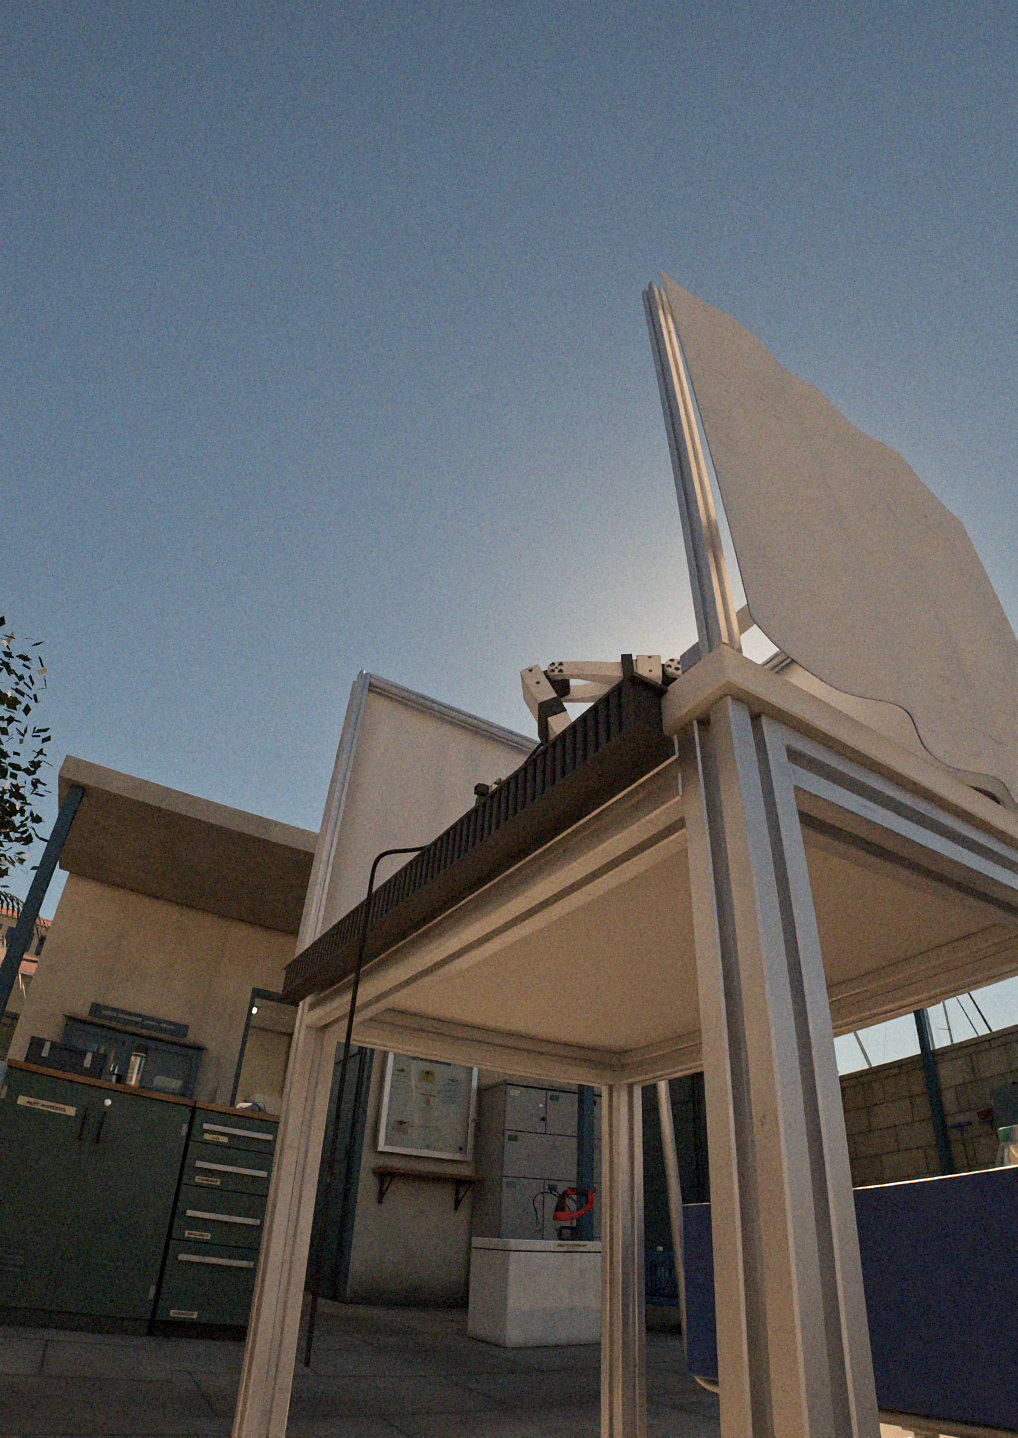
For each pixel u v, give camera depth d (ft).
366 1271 15.071
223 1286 8.789
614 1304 3.240
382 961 2.667
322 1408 5.855
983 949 2.492
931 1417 2.430
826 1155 1.028
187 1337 8.403
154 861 15.490
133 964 16.093
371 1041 3.294
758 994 1.144
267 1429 2.277
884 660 1.732
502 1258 11.006
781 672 4.284
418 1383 7.244
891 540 2.408
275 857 14.957
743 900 1.250
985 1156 18.661
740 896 1.260
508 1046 3.646
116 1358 6.708
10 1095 8.693
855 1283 0.931
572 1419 6.004
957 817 1.840
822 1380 0.823
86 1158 8.782
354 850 3.952
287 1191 2.746
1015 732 2.190
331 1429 5.246
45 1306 7.676
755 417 2.222
